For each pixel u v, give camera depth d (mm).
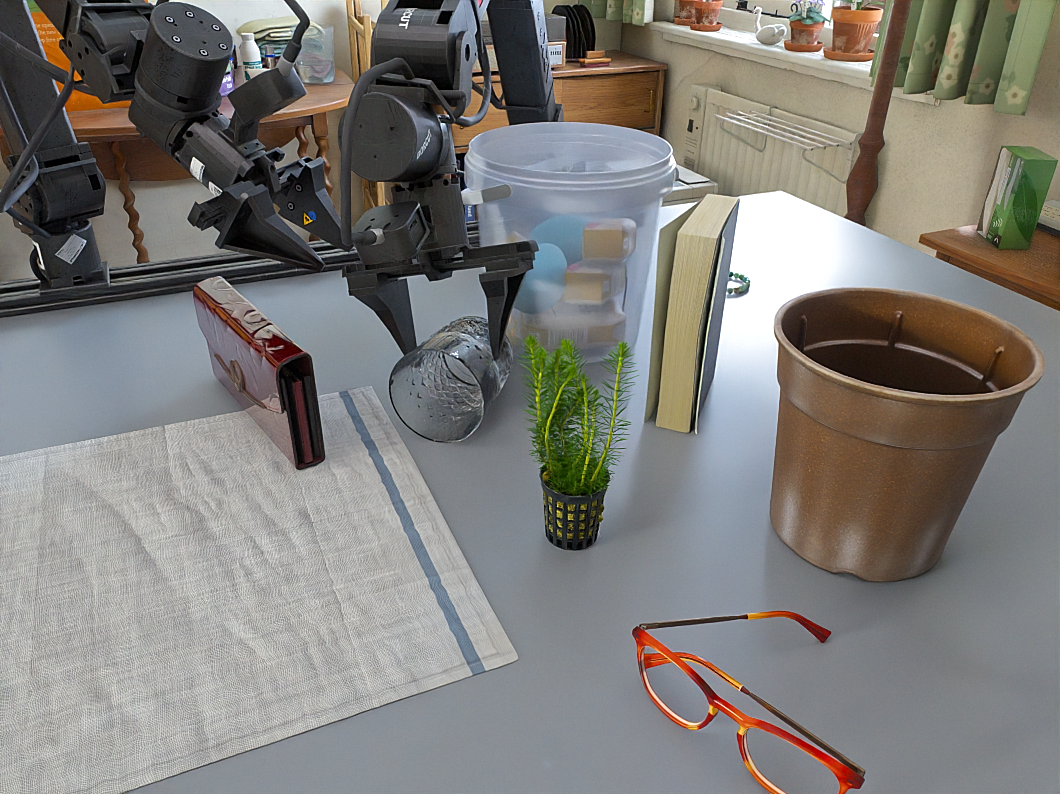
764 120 2258
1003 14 1623
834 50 2190
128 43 670
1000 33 1641
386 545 594
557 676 497
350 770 441
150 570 569
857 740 461
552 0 2974
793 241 1146
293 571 570
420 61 640
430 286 996
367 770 441
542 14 909
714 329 735
